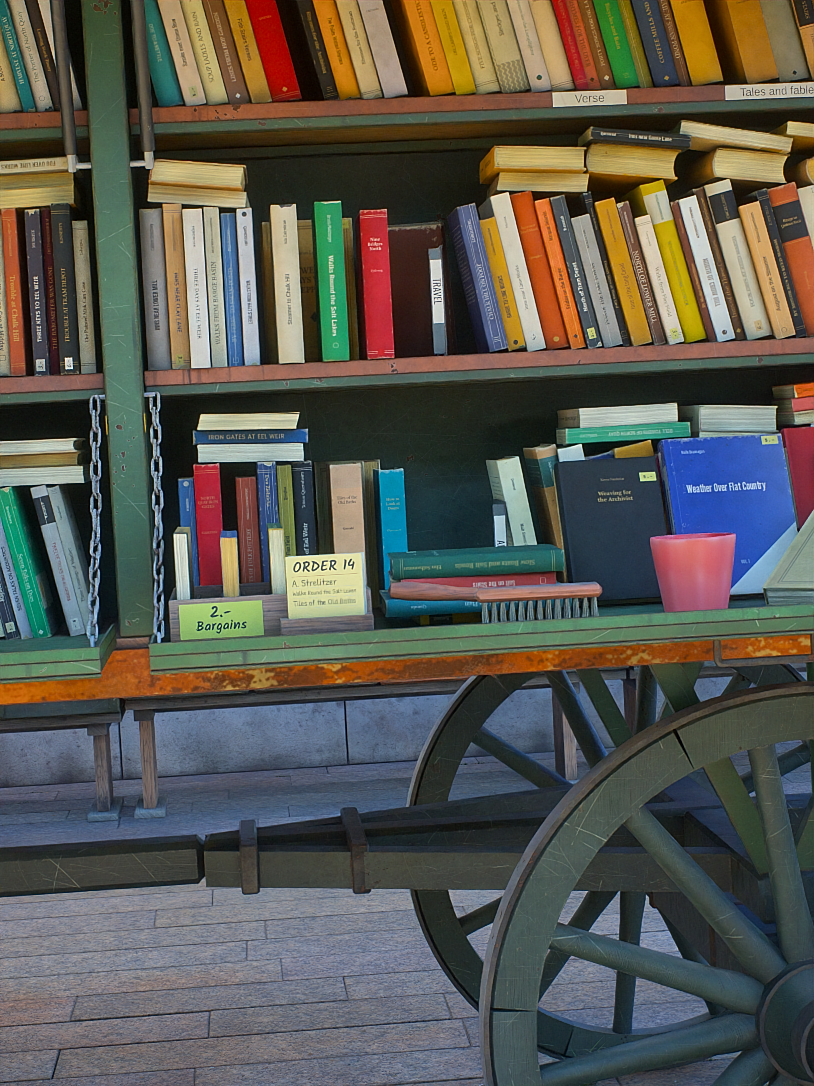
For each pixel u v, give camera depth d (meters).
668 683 2.991
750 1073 2.902
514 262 2.793
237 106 2.728
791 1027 2.817
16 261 2.738
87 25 2.673
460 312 3.067
